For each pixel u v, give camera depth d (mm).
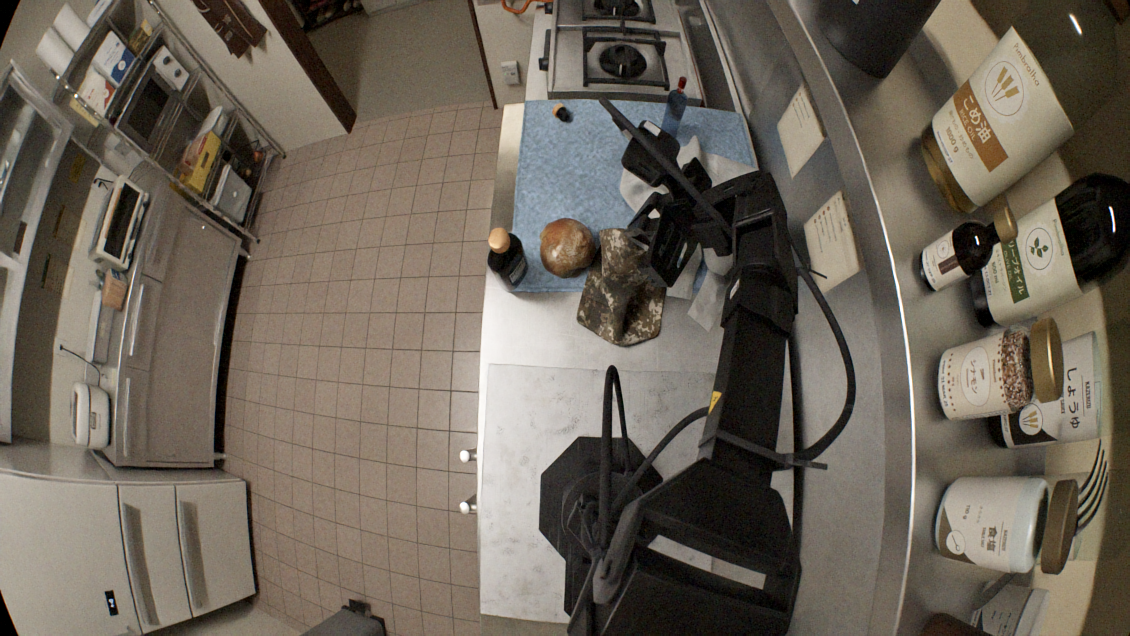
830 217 481
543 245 611
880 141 194
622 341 596
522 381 588
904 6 136
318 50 1996
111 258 586
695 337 618
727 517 145
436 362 1420
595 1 1026
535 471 555
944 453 140
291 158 1721
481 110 1719
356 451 1333
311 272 1529
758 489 153
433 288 1494
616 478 474
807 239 556
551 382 587
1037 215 87
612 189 682
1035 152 78
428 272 1511
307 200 1634
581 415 575
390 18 2012
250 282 1530
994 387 97
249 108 1312
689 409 573
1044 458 95
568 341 620
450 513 1281
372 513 1272
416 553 1238
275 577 1162
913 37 158
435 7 2005
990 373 101
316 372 1412
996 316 137
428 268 1515
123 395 626
